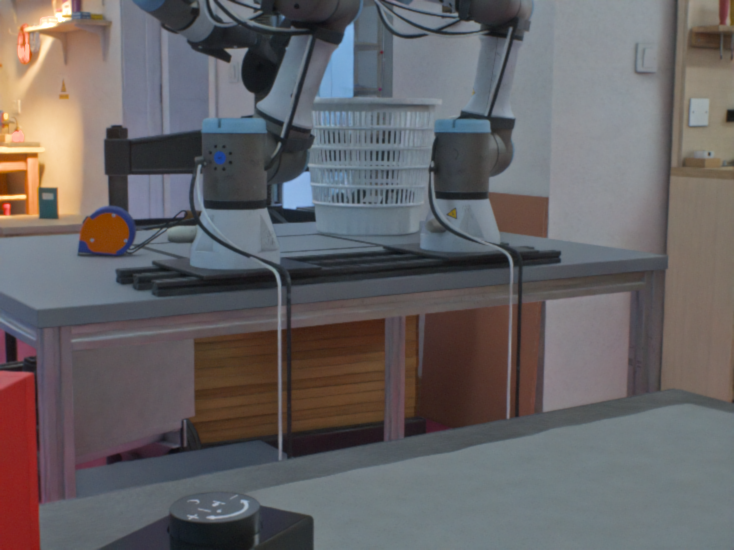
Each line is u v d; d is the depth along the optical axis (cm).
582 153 340.8
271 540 31.8
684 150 355.9
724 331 346.7
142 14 599.3
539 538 55.2
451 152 178.7
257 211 159.2
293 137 167.6
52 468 144.0
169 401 278.7
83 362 257.0
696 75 354.7
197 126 638.9
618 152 349.1
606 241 350.9
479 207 179.9
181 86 622.6
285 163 167.0
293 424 329.6
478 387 361.8
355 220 226.4
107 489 195.2
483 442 72.0
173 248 203.3
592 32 337.1
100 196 639.6
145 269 161.9
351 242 215.0
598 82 340.9
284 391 326.5
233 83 496.4
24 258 187.8
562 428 74.7
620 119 347.8
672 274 362.1
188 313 150.5
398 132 222.8
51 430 143.3
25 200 754.4
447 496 61.2
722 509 59.5
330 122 223.2
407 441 72.1
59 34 665.4
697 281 354.0
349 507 59.4
